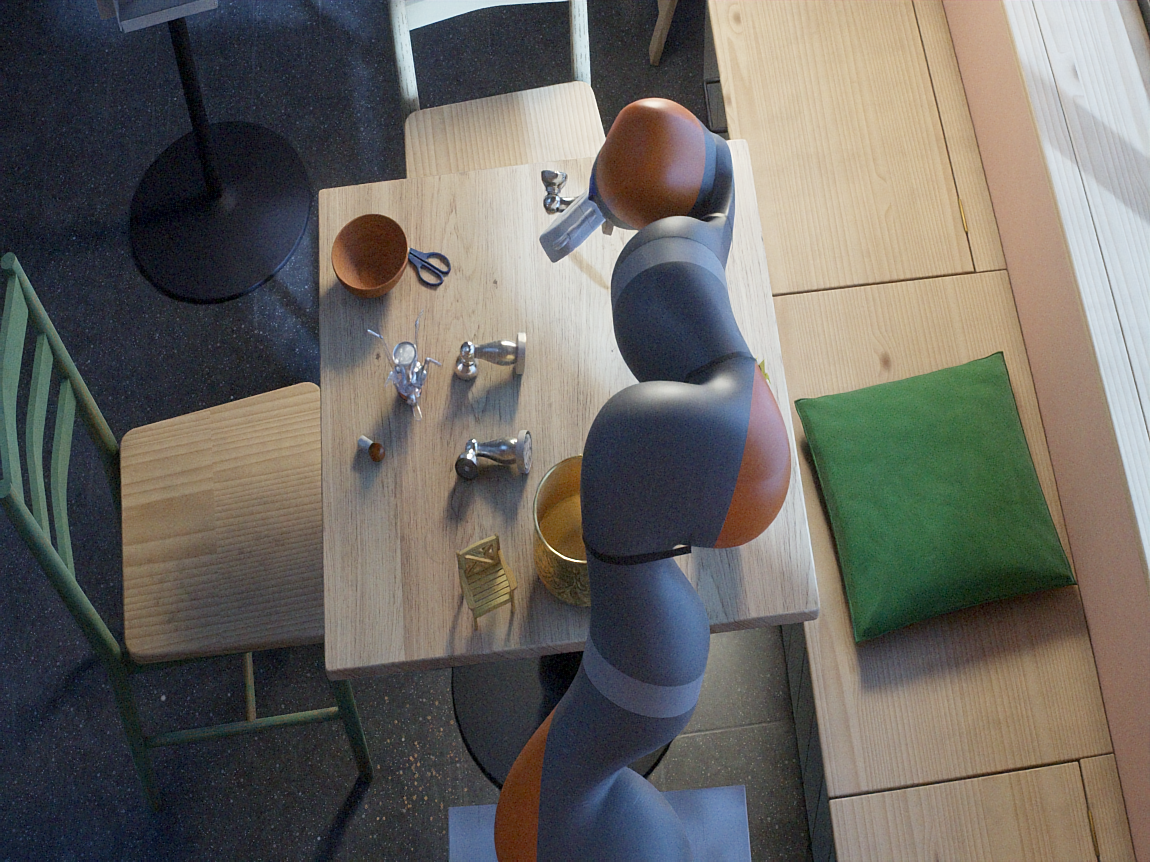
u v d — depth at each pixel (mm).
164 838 3169
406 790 3199
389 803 3189
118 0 3241
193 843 3163
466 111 3319
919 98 3297
